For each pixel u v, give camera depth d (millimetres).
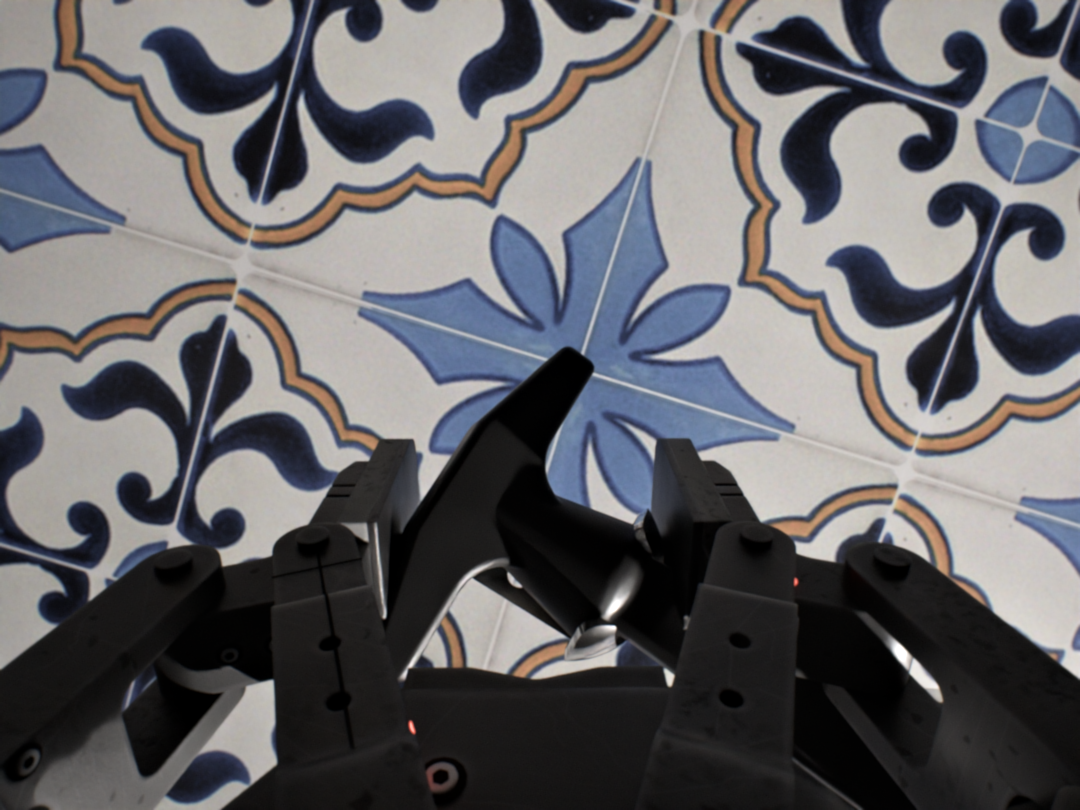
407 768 57
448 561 122
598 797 64
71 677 77
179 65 202
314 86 202
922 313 208
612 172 204
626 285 207
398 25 200
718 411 211
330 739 63
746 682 70
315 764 58
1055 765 68
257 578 103
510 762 68
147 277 208
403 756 58
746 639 77
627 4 199
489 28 200
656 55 201
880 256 206
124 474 214
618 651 219
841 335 208
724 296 207
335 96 202
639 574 127
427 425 212
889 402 210
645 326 208
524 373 210
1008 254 206
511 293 208
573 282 207
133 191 205
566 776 66
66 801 74
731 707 70
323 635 76
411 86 202
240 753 223
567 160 204
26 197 206
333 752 61
